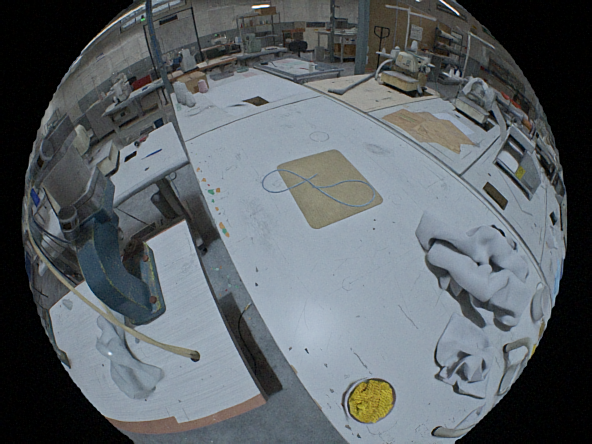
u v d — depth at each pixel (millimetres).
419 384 299
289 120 911
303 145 776
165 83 2030
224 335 406
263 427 740
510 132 552
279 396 854
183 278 489
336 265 481
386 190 617
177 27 2469
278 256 503
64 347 292
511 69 3374
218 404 311
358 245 509
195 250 542
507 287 297
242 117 967
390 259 480
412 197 596
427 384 295
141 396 292
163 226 1138
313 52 5797
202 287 475
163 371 344
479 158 720
